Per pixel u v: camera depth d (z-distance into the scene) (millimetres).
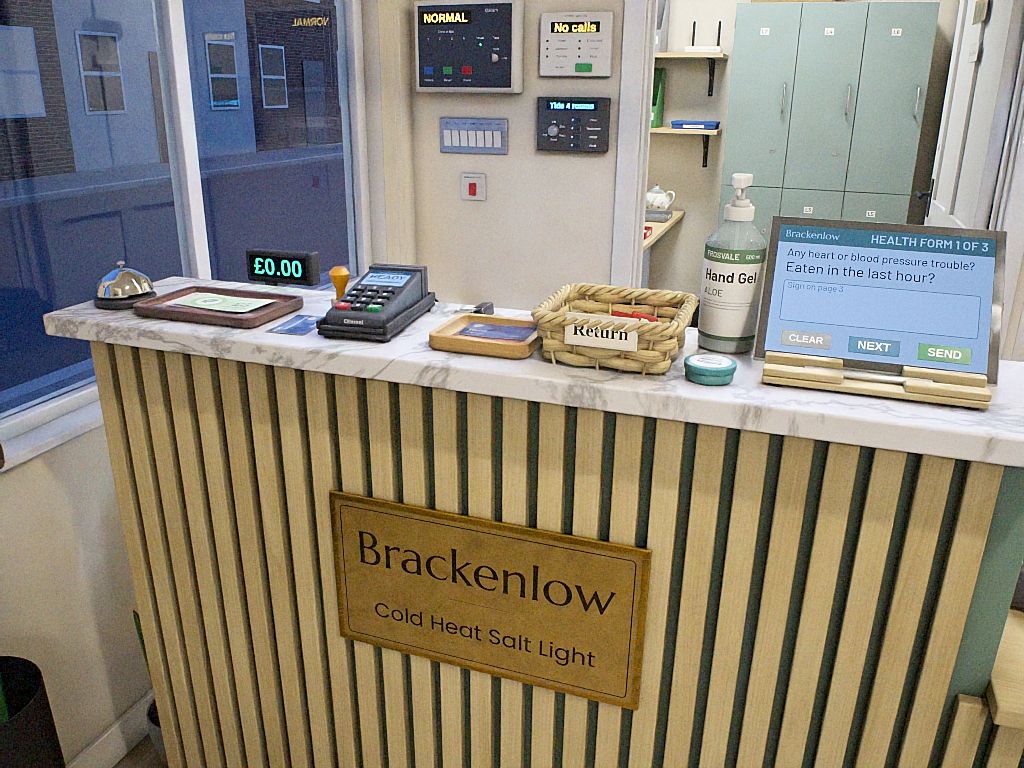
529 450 989
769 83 3880
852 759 982
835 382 828
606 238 2588
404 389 1008
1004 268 840
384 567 1104
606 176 2524
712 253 932
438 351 956
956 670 900
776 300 900
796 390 842
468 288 2809
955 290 849
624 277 2595
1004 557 842
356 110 2457
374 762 1250
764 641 951
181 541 1236
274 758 1331
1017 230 2174
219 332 1023
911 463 845
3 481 1398
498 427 1001
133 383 1164
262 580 1207
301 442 1096
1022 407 801
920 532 847
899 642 894
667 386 849
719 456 896
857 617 901
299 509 1132
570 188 2575
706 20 4275
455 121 2623
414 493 1055
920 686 902
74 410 1594
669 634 1013
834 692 941
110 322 1065
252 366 1079
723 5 4223
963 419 769
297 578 1177
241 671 1287
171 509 1221
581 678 1052
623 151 2468
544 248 2669
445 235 2774
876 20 3641
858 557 879
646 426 934
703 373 846
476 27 2435
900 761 941
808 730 990
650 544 961
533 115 2540
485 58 2456
